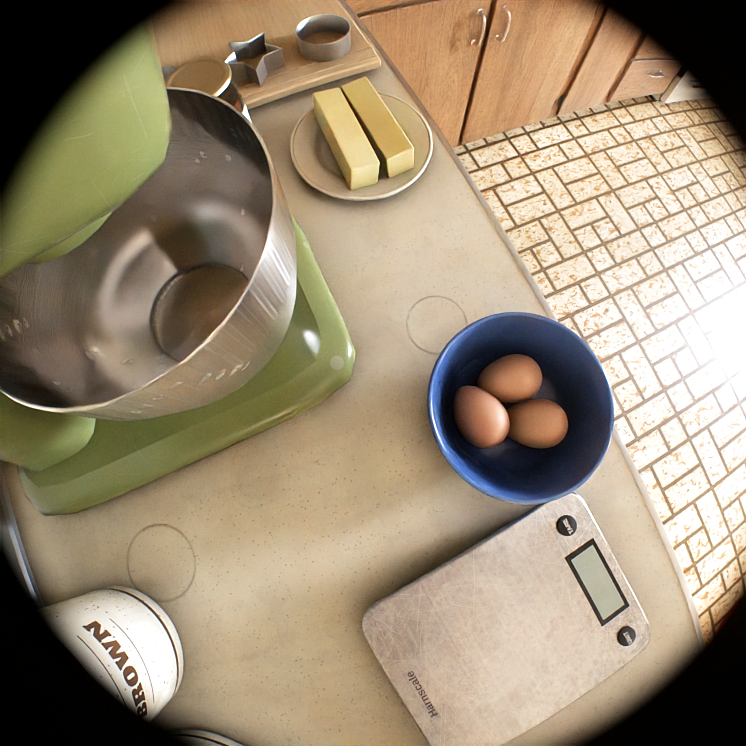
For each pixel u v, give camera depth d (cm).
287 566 31.7
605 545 30.0
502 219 143.3
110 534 31.9
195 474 33.3
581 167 150.1
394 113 41.0
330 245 38.6
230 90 34.6
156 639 26.7
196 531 32.2
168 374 16.2
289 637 30.3
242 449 33.9
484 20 86.1
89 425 30.1
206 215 30.6
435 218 39.4
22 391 17.5
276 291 20.2
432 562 31.9
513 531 30.3
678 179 150.6
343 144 36.1
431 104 112.7
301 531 32.3
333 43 40.1
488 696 27.2
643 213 145.6
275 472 33.4
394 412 34.8
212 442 31.1
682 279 139.0
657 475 121.9
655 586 31.3
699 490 120.6
